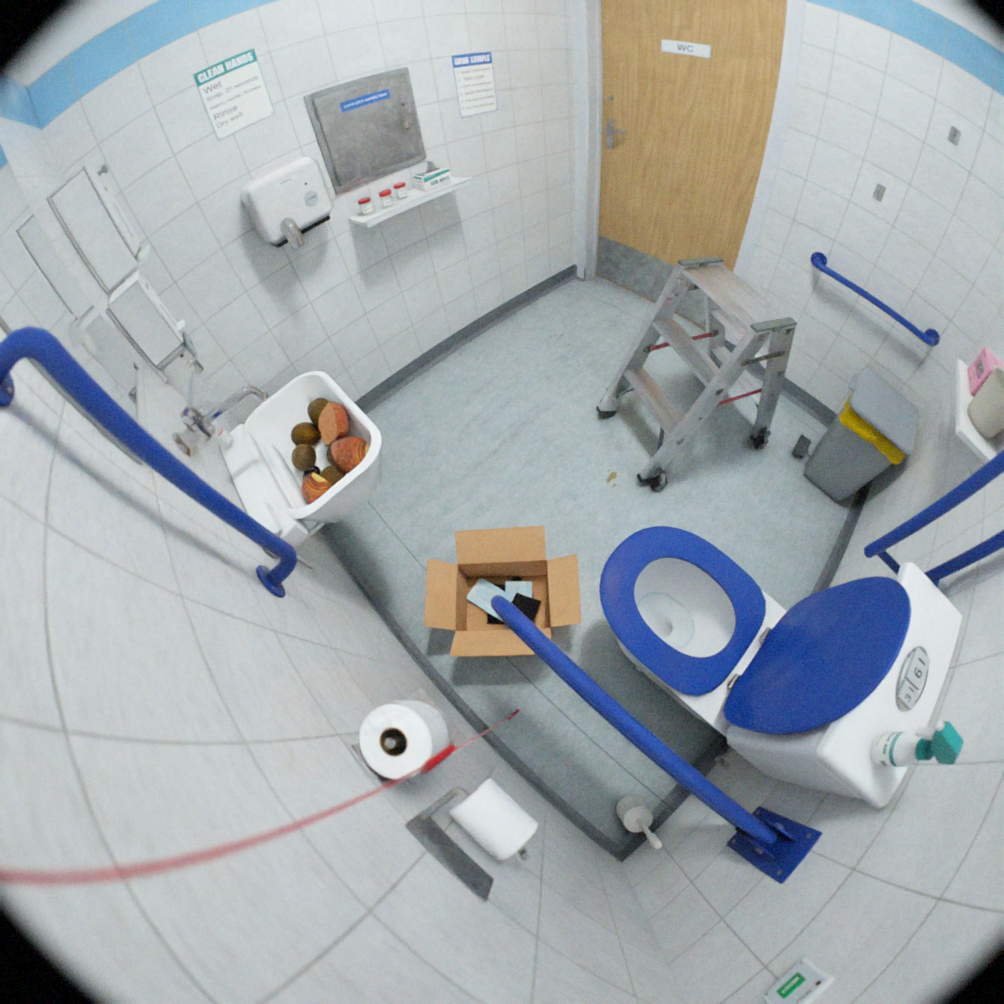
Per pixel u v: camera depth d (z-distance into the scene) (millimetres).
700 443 1702
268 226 924
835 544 1394
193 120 556
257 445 919
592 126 1505
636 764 1098
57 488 215
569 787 1080
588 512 1578
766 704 594
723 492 1571
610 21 951
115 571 257
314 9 487
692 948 340
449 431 1838
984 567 422
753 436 1653
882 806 304
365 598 1355
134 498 367
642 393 1491
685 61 955
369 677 751
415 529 1598
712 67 907
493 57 1006
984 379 541
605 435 1759
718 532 1486
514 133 1383
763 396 1346
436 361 2086
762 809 592
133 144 461
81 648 160
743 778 783
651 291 2190
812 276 1281
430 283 1720
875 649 424
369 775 422
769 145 989
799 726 459
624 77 1202
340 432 882
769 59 714
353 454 863
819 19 382
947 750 217
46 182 242
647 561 970
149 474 443
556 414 1839
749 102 945
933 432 965
